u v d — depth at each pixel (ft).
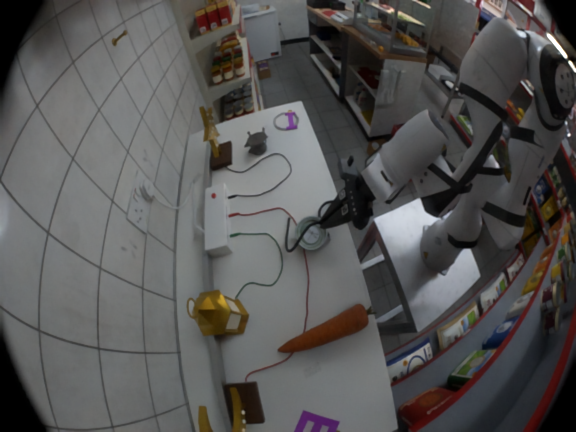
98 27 0.616
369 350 1.407
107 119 1.026
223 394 1.227
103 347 0.661
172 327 1.541
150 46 1.599
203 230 1.850
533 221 2.886
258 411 1.189
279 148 2.453
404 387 1.962
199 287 1.769
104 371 0.578
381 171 1.109
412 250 1.993
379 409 1.144
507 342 0.922
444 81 6.440
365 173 1.098
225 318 1.196
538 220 2.732
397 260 1.969
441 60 10.291
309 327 1.554
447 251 1.572
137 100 1.467
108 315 0.814
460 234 1.338
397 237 2.082
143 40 1.416
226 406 1.180
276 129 2.621
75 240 0.662
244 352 1.488
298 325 1.569
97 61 0.757
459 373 1.636
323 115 7.123
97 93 0.851
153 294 1.412
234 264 1.852
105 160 1.028
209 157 2.367
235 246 1.933
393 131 5.377
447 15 3.915
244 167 2.369
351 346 1.444
